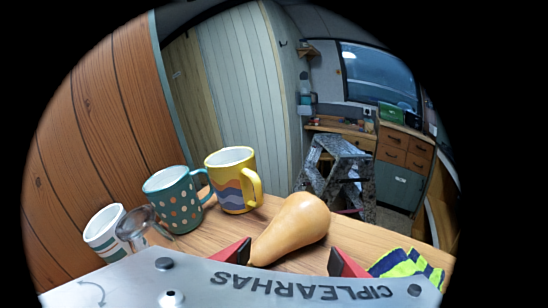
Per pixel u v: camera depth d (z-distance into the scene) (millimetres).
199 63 1101
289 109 1067
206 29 807
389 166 1038
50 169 127
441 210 548
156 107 254
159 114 265
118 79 169
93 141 184
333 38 782
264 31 667
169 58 1192
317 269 181
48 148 111
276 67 862
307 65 1154
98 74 131
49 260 139
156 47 186
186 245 253
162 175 274
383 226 1164
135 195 280
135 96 212
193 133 1787
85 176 191
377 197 1279
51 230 145
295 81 1037
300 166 1519
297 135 1292
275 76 912
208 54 1017
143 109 236
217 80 1182
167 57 1193
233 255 99
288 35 777
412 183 926
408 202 1038
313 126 1278
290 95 1028
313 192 1744
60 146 133
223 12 607
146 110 241
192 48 1000
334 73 1109
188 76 1267
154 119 261
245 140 1463
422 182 832
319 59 1086
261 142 1374
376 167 1138
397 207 1205
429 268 108
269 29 638
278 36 701
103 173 218
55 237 154
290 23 735
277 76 905
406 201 1052
